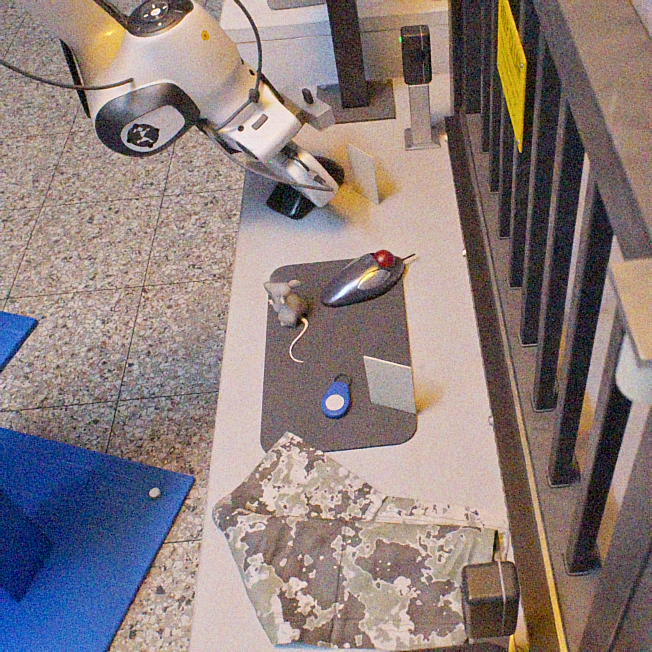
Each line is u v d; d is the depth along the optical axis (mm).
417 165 1094
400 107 1189
